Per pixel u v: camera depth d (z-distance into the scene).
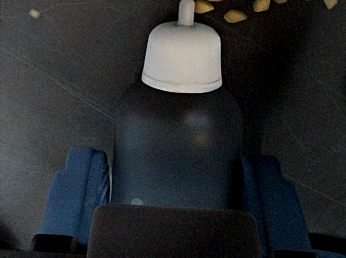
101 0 0.210
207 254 0.128
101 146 0.246
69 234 0.177
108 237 0.134
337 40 0.193
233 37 0.203
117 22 0.213
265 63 0.205
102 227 0.137
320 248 0.235
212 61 0.191
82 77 0.230
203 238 0.132
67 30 0.221
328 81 0.202
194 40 0.189
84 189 0.192
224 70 0.211
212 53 0.191
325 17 0.190
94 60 0.225
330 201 0.228
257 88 0.211
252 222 0.135
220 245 0.130
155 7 0.206
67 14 0.217
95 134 0.244
